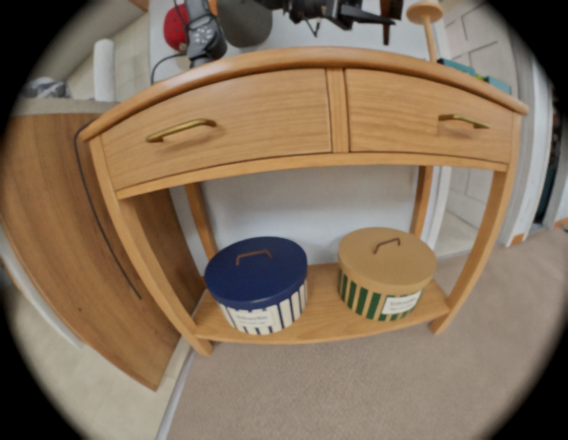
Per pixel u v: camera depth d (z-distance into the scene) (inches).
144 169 9.25
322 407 13.35
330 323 18.60
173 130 7.01
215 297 16.49
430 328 19.03
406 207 25.68
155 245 21.39
